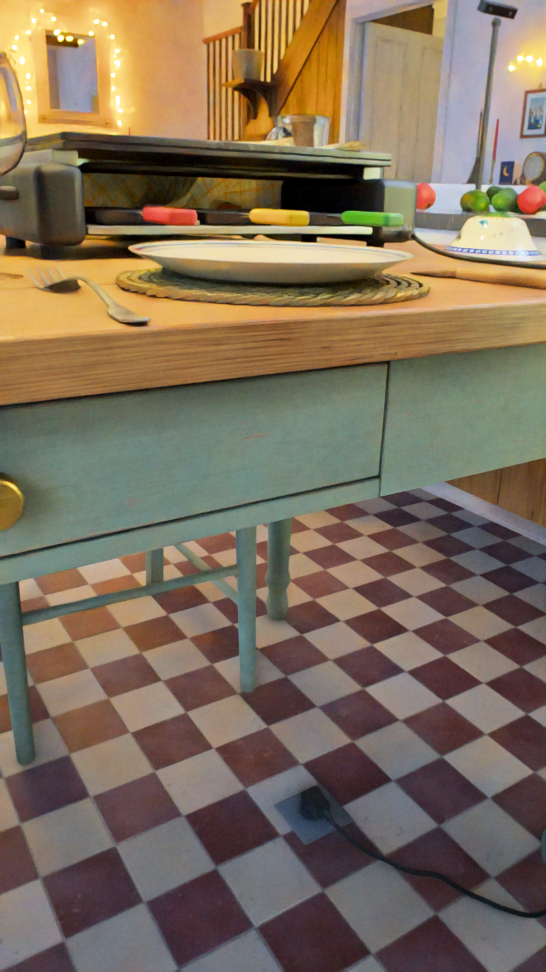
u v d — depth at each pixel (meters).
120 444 0.409
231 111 6.758
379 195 0.813
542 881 0.937
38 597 1.563
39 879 0.919
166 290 0.436
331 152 0.763
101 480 0.410
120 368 0.341
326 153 0.760
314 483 0.495
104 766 1.107
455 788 1.085
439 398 0.536
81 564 0.422
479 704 1.270
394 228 0.835
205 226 0.720
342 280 0.463
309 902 0.901
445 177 4.699
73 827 0.998
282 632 1.465
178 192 0.927
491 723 1.224
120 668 1.338
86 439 0.397
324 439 0.487
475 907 0.900
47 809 1.026
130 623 1.480
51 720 1.201
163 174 0.801
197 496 0.448
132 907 0.888
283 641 1.436
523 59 4.058
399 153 5.710
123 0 6.464
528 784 1.096
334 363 0.408
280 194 0.991
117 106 6.733
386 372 0.498
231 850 0.971
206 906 0.892
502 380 0.566
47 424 0.383
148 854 0.960
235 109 7.341
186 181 0.917
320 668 1.357
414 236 0.825
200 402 0.428
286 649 1.411
